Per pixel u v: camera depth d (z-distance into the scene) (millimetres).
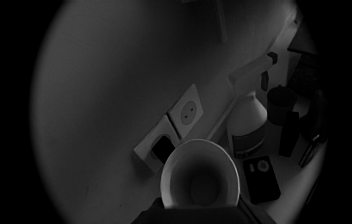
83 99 168
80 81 160
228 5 307
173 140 296
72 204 190
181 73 270
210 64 323
